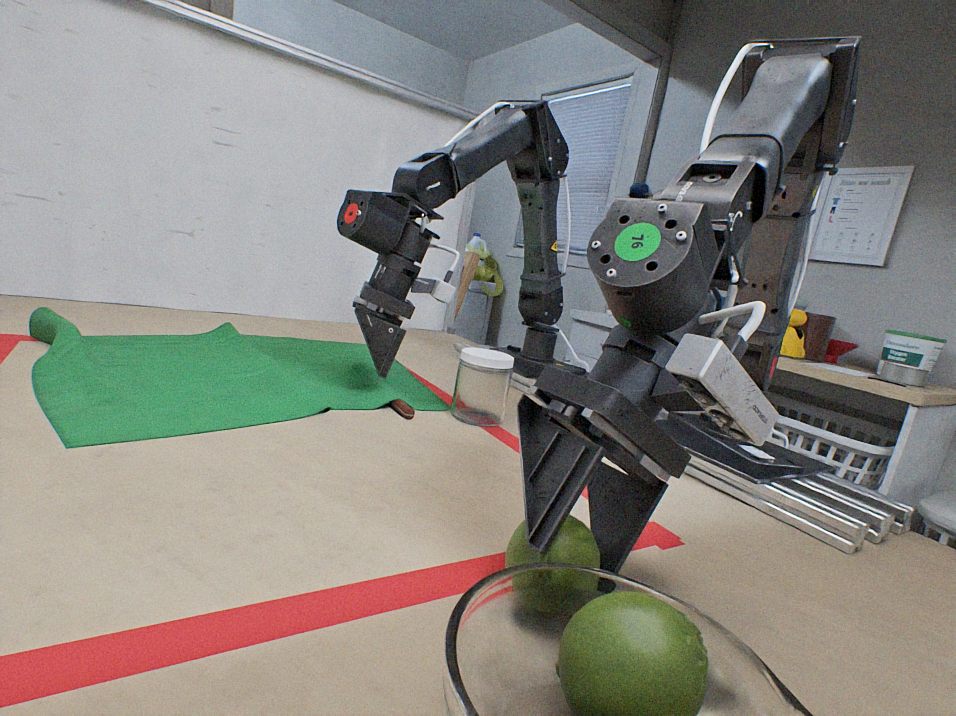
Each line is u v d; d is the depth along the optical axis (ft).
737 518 1.779
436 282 2.371
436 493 1.565
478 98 12.249
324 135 3.869
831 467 2.176
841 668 1.099
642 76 8.205
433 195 2.313
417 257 2.321
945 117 5.351
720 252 1.100
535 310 3.142
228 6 4.761
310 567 1.117
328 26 10.671
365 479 1.573
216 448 1.601
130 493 1.274
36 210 3.131
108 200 3.308
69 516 1.143
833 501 1.872
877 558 1.663
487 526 1.424
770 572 1.451
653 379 1.126
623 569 1.331
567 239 3.052
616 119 8.965
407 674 0.883
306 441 1.775
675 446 1.142
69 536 1.078
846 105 1.548
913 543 1.837
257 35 3.429
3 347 2.178
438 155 2.310
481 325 11.164
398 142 4.182
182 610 0.935
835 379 4.707
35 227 3.149
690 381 0.947
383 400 2.272
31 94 2.988
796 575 1.460
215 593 0.991
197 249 3.624
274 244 3.879
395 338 2.304
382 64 11.462
